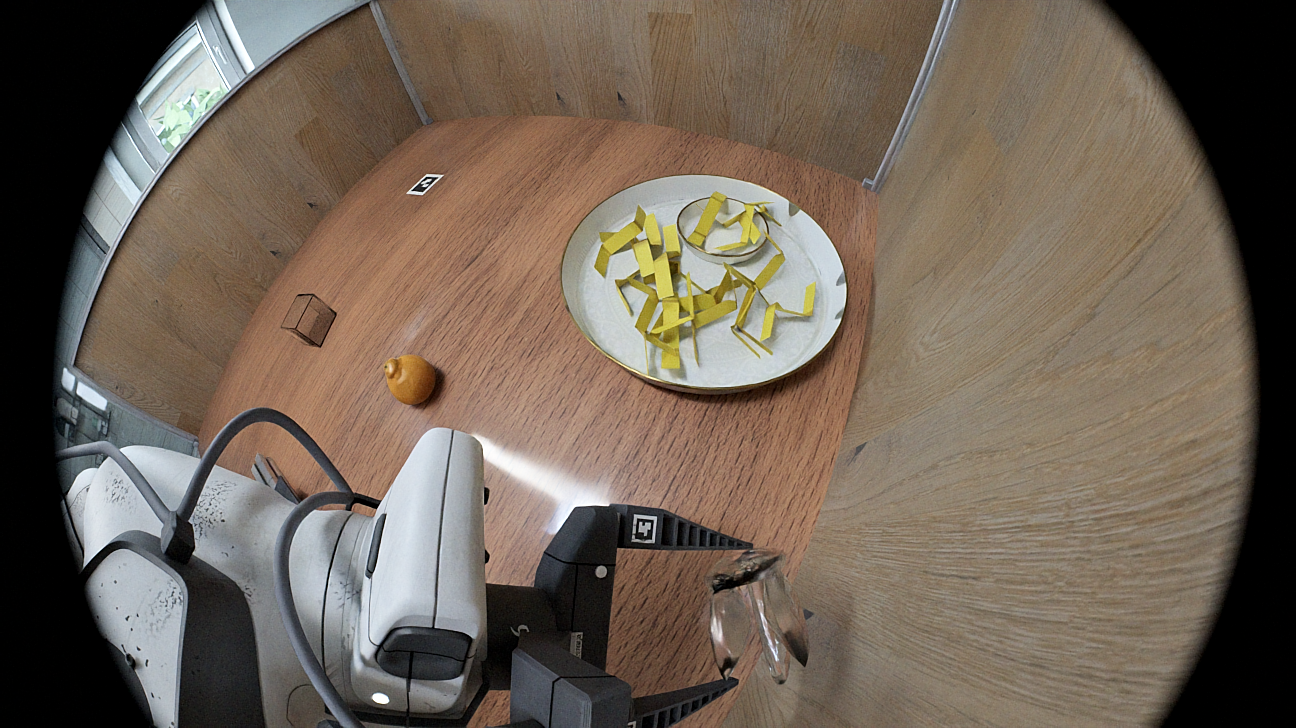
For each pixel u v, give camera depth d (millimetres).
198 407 442
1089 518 62
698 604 347
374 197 677
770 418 420
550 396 442
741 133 623
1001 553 106
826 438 408
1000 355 154
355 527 91
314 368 484
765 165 609
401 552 60
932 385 234
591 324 476
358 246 600
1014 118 128
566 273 465
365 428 436
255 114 292
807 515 376
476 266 534
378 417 441
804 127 546
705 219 508
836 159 577
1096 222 69
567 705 63
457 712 74
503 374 456
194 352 401
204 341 429
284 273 616
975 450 157
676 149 635
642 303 485
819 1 294
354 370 475
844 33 331
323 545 75
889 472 257
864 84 403
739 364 446
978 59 160
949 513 160
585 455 413
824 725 154
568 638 118
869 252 518
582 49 531
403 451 421
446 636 58
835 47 364
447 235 573
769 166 608
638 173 604
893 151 482
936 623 126
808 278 494
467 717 73
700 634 335
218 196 319
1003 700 59
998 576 101
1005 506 117
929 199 314
